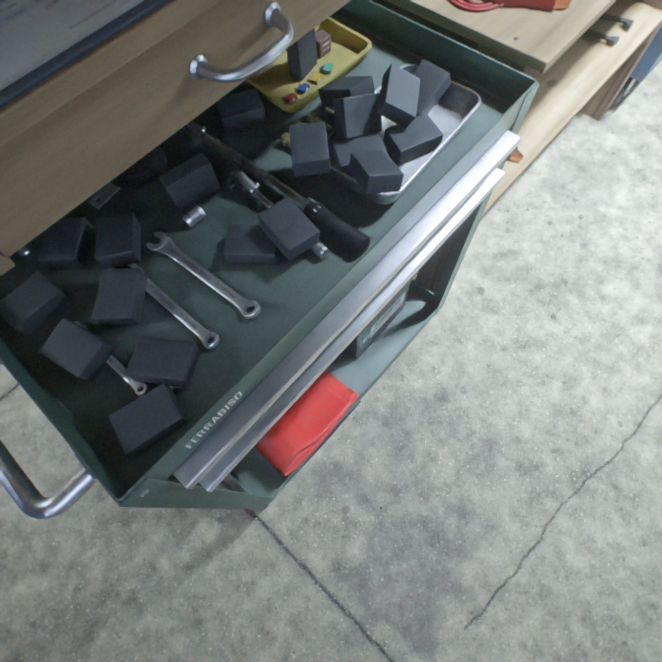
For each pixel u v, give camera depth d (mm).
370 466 1280
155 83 367
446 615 1123
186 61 376
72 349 514
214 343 527
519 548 1175
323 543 1205
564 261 1524
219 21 377
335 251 585
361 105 599
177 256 588
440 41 685
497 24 680
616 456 1257
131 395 518
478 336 1428
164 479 473
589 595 1125
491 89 684
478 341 1421
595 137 1745
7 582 1207
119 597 1178
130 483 476
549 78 1302
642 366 1359
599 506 1207
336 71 693
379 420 1334
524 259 1536
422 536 1199
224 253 563
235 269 582
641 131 1745
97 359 516
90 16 313
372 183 542
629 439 1274
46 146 332
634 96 1824
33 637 1151
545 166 1699
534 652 1083
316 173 586
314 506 1244
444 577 1157
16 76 294
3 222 342
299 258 583
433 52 707
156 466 435
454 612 1125
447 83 632
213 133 686
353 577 1168
